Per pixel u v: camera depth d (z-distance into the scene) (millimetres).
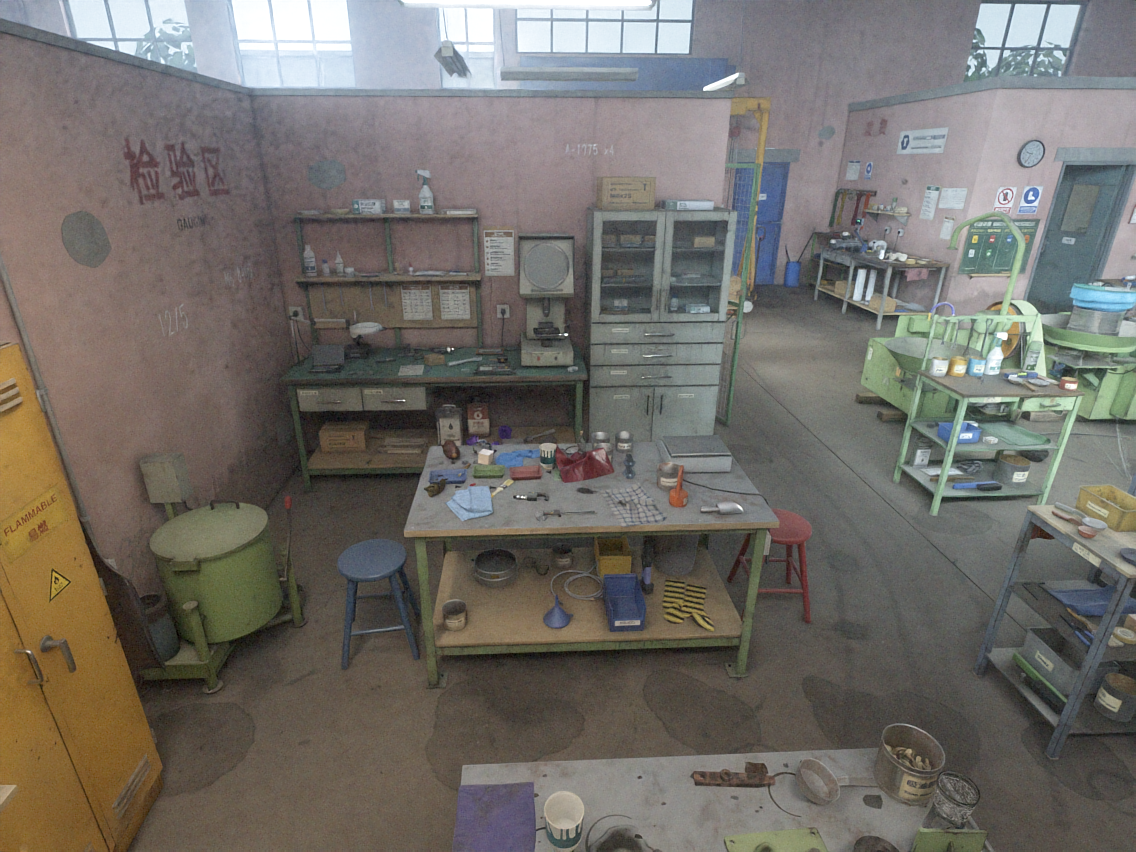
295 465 4517
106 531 2476
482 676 2690
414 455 4310
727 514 2411
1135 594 2536
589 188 4170
